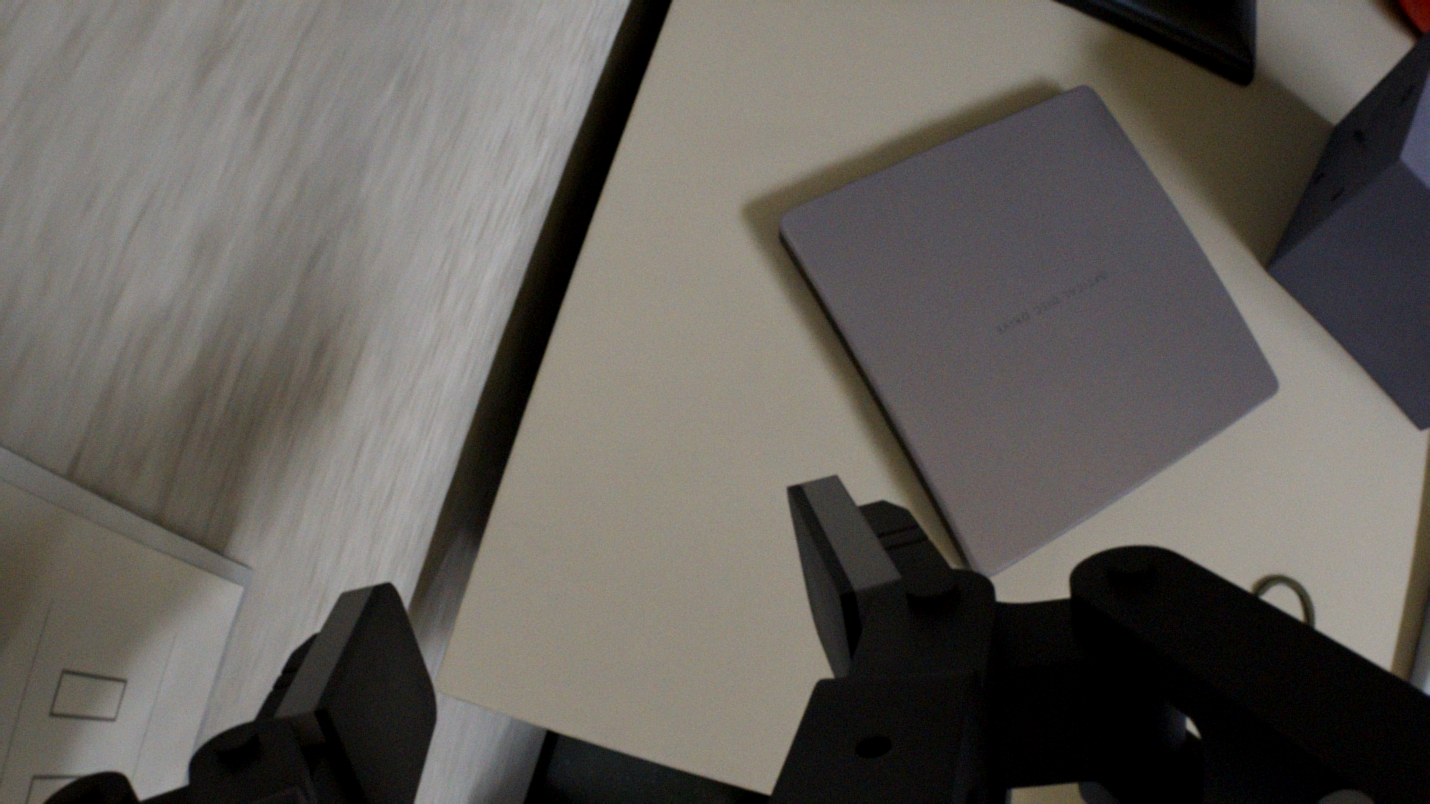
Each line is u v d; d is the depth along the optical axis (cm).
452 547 39.1
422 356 28.9
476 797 64.1
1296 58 37.3
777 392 34.4
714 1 38.1
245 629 21.6
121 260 13.4
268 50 15.4
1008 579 32.7
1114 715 8.7
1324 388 33.8
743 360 34.7
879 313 33.4
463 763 55.4
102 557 14.6
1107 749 8.8
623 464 34.0
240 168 15.9
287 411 20.9
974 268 33.7
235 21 14.1
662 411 34.3
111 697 15.8
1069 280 33.5
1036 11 37.8
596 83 39.4
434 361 30.1
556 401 34.5
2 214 10.5
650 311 35.1
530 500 33.8
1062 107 35.1
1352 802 5.1
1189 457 33.4
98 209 12.5
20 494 12.1
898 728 6.9
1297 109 36.6
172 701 18.2
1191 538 32.7
